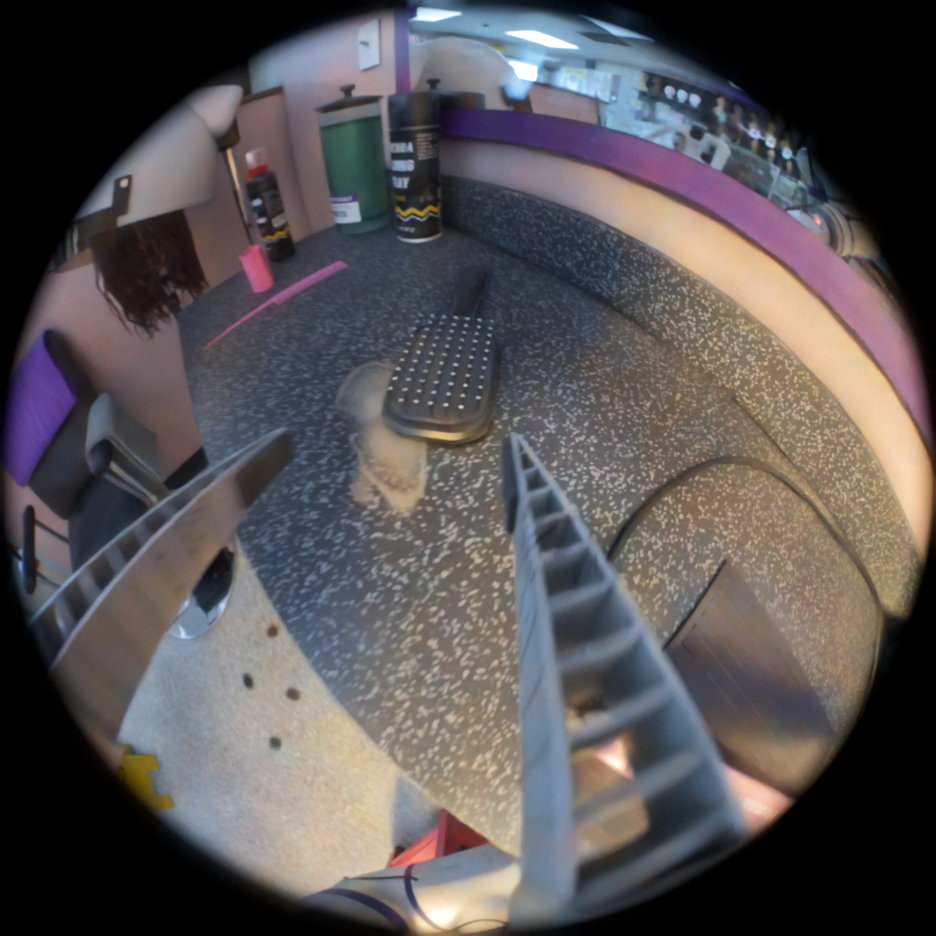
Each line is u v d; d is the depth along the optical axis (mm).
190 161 239
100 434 417
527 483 82
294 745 709
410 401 241
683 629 175
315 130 456
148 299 389
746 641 165
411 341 273
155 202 235
